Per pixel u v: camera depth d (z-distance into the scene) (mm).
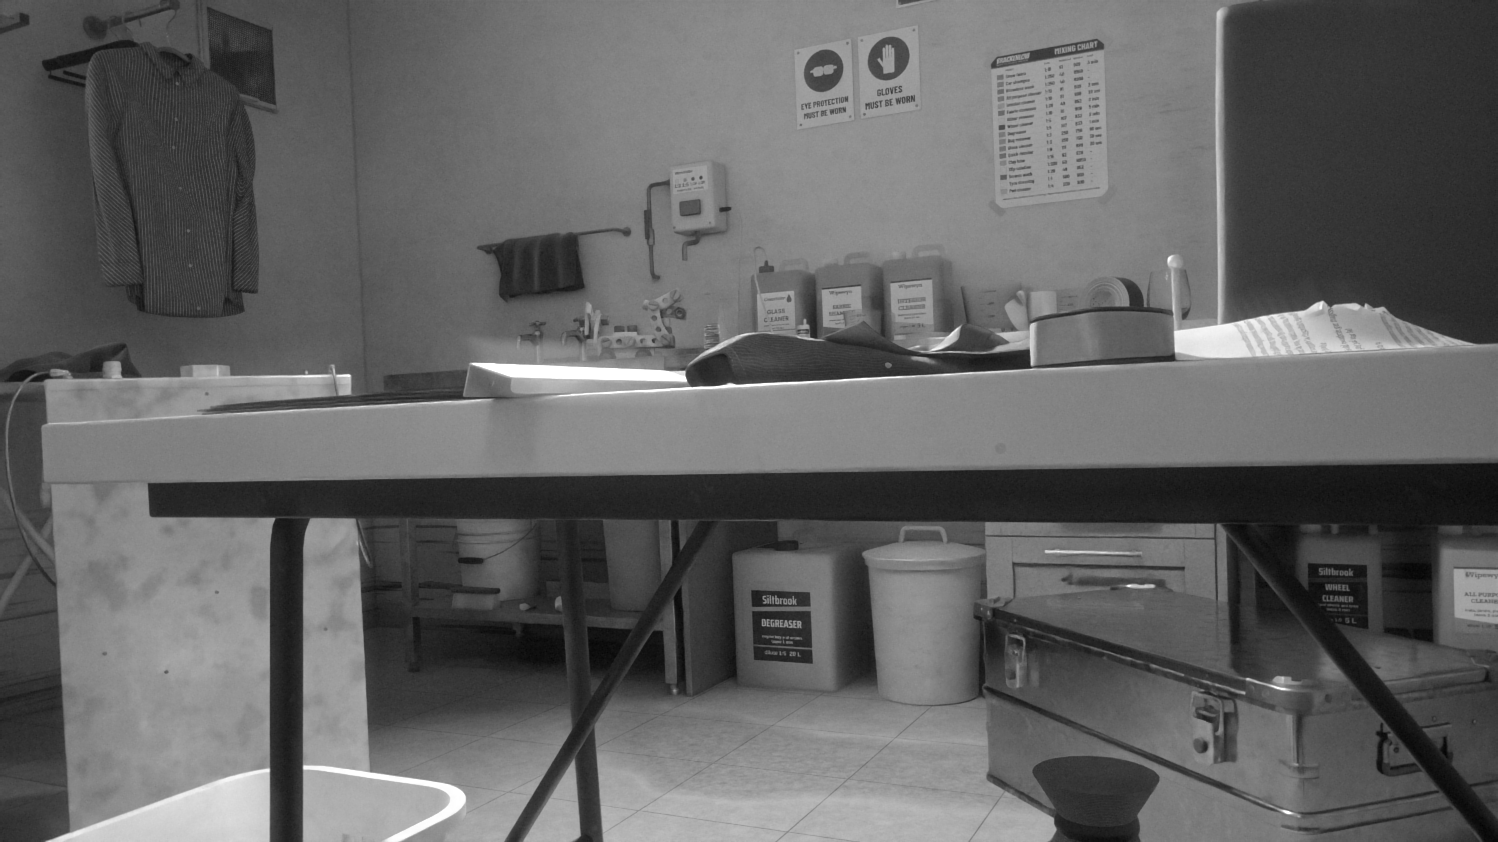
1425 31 703
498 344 3847
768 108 3353
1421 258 710
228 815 1454
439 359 3967
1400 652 1602
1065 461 484
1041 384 487
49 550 2716
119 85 2911
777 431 545
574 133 3669
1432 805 1473
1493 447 414
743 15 3377
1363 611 2438
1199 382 458
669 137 3510
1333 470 489
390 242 4046
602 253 3641
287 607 852
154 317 3360
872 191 3218
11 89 2994
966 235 3102
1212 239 2821
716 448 560
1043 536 2486
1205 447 458
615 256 3619
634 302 3594
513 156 3784
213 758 1813
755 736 2510
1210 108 2809
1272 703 1430
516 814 2063
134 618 1762
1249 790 1498
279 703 849
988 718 2143
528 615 3122
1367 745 1448
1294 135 739
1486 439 415
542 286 3634
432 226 3955
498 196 3819
